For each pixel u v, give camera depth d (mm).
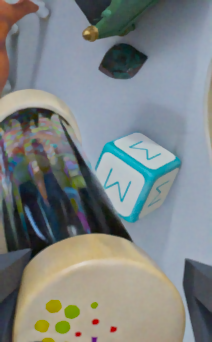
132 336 226
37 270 222
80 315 219
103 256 218
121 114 492
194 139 468
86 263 215
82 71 502
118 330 224
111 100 494
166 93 472
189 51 459
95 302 219
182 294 494
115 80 490
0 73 472
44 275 216
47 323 216
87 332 221
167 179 464
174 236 489
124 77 480
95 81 498
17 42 526
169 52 466
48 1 506
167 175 459
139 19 473
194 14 453
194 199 476
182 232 485
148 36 472
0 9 461
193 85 462
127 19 444
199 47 455
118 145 456
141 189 446
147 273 221
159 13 465
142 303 224
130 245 235
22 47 524
